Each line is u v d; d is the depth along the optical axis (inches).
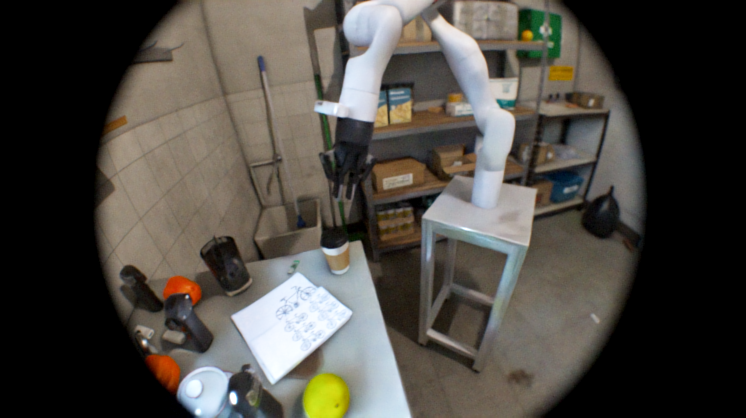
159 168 29.44
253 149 64.51
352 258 24.91
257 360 16.32
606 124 64.71
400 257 71.66
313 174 71.56
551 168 68.07
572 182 80.59
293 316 18.87
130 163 23.97
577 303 50.75
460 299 57.09
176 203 32.19
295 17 52.20
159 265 26.32
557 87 74.24
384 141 71.56
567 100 71.88
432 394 39.97
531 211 30.95
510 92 58.48
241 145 63.30
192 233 34.92
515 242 26.38
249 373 10.88
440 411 37.31
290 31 53.43
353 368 15.52
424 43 45.55
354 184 20.51
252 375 10.91
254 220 64.19
